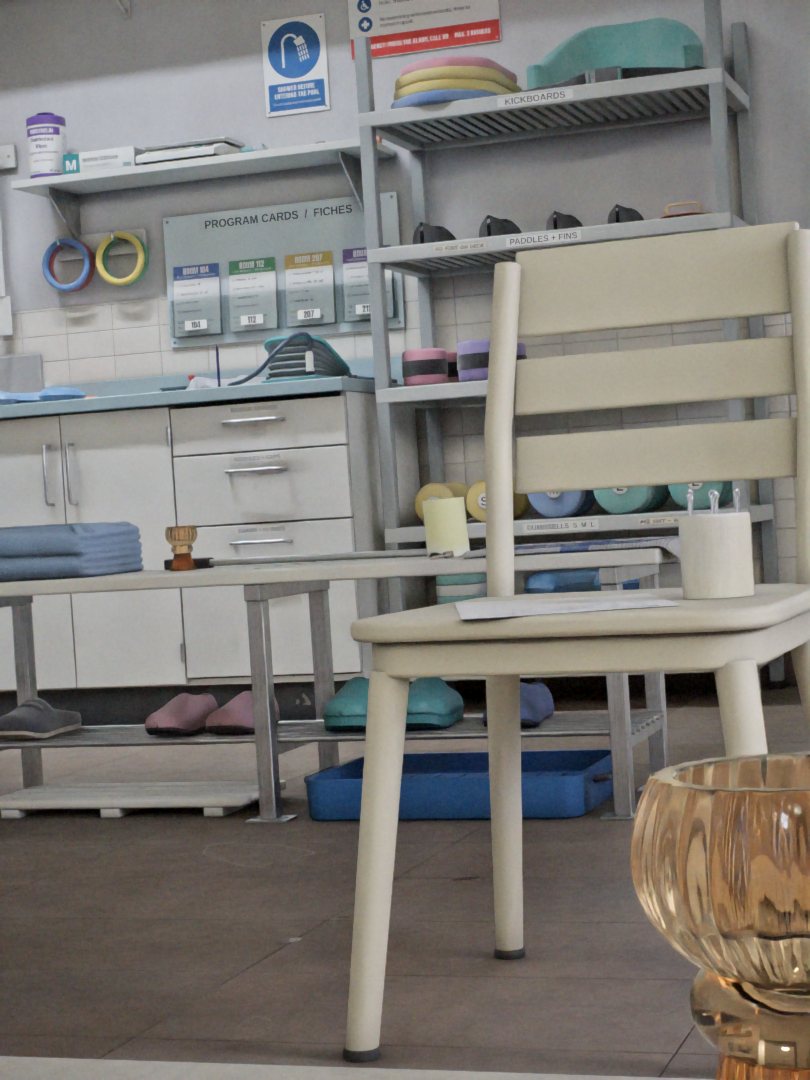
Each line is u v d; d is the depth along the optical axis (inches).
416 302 229.44
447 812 140.66
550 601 86.94
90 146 241.85
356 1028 80.95
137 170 229.91
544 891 113.41
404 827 138.87
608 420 222.90
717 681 76.33
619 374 95.10
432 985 92.97
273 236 234.15
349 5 230.55
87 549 151.40
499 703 94.31
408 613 85.02
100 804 151.97
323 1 231.79
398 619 81.04
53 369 244.36
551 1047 81.30
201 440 212.47
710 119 218.26
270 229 234.24
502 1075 19.61
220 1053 83.50
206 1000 92.78
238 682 213.02
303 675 210.65
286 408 209.29
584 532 204.96
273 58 233.77
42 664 219.43
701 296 94.11
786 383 91.88
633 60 216.64
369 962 80.97
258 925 108.93
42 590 149.66
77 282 239.51
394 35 228.98
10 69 244.86
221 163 226.86
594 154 222.44
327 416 207.88
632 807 136.85
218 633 212.68
